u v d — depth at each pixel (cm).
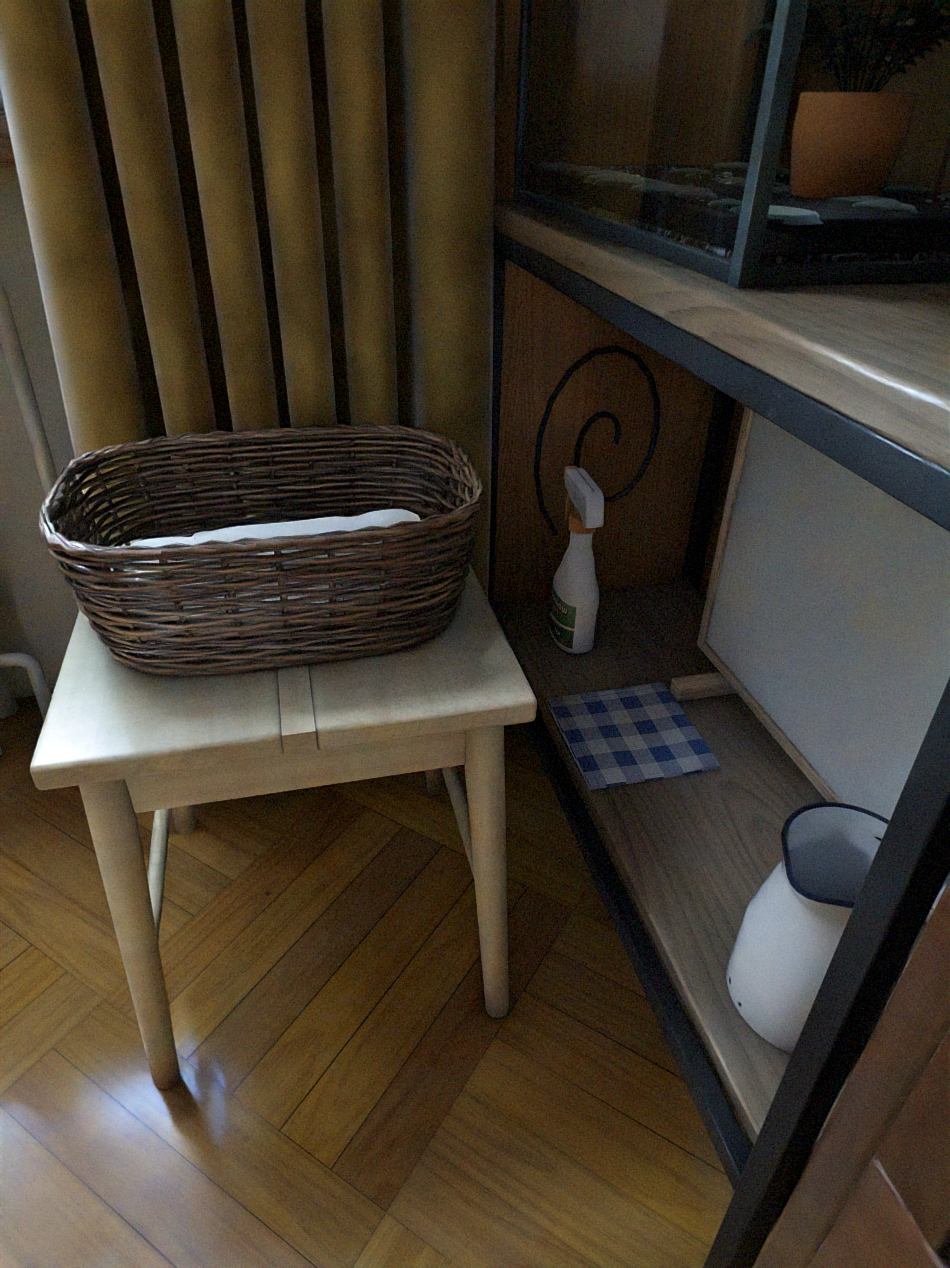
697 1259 70.9
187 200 84.2
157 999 75.8
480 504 66.4
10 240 100.9
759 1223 55.3
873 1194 27.8
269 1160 77.0
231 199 74.7
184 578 60.6
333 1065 84.6
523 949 96.5
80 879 104.1
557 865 107.2
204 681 66.7
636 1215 73.6
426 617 69.0
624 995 91.7
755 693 92.9
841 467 74.2
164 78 78.1
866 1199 28.3
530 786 119.5
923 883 36.5
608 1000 91.2
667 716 94.3
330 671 68.2
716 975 67.3
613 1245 71.7
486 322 90.1
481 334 90.0
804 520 80.4
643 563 130.0
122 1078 83.1
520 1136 79.1
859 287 50.1
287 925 98.8
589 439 116.1
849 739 77.4
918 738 68.6
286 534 69.0
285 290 81.0
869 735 74.6
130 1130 79.0
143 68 69.0
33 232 76.1
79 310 77.7
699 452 121.4
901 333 40.1
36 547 122.2
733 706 97.4
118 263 85.2
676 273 53.2
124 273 86.4
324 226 89.0
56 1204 73.6
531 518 120.9
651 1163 77.3
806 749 84.4
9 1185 74.8
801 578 82.0
